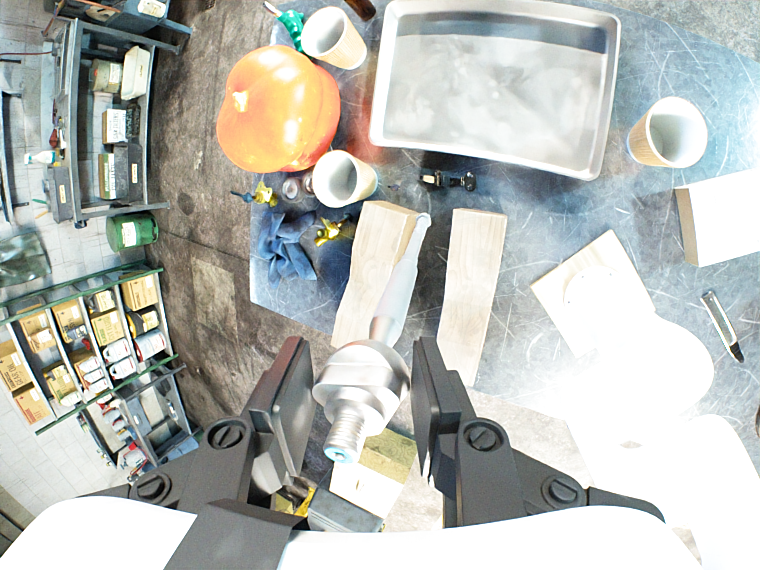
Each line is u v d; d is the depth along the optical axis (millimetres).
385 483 1599
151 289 2527
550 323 523
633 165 372
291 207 662
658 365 205
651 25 264
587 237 446
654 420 205
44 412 1549
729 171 292
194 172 1920
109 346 2193
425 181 527
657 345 215
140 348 2545
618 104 346
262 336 2179
